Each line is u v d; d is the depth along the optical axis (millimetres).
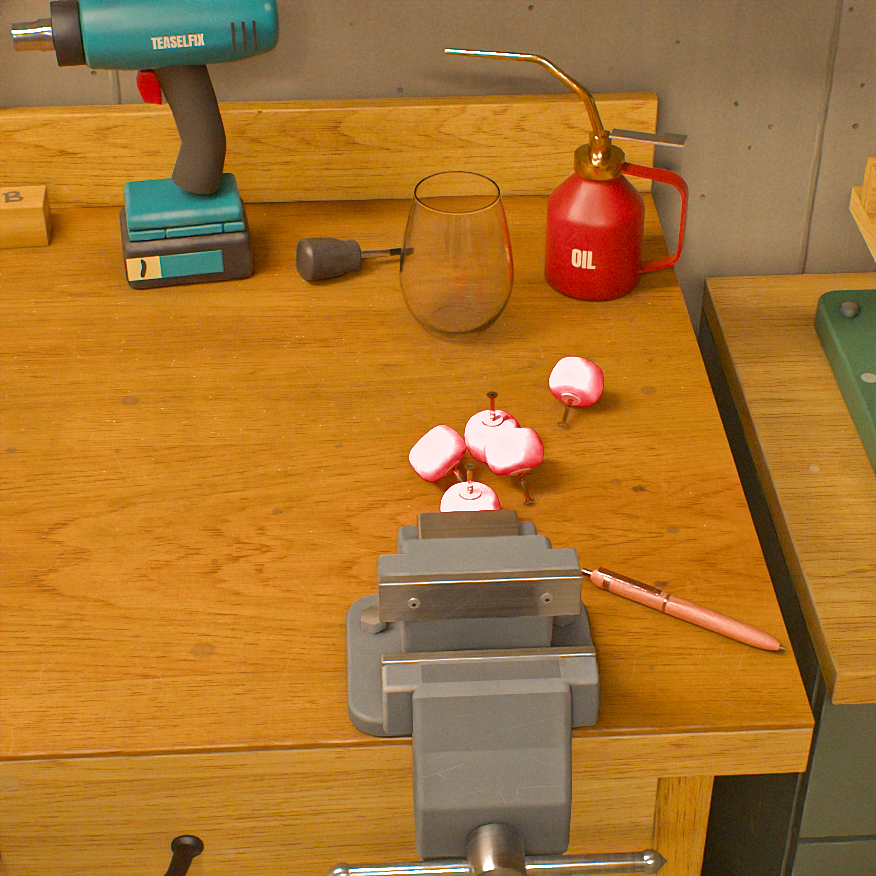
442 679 869
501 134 1487
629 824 1115
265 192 1508
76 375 1305
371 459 1222
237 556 1139
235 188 1401
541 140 1492
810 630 1263
